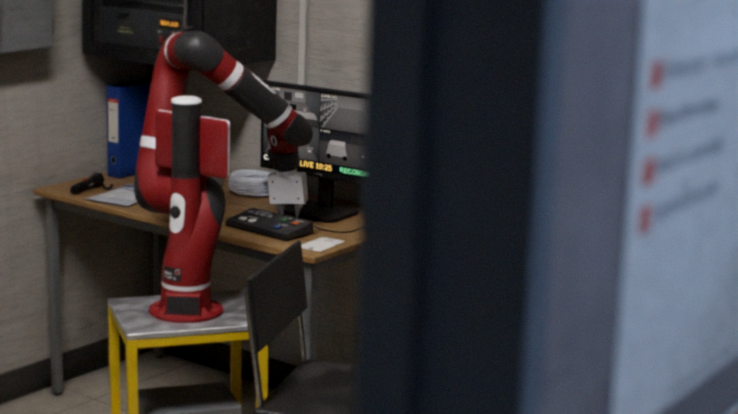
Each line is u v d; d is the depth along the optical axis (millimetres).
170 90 4040
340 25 4559
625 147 1163
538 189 1052
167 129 3919
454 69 1072
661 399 1321
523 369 1084
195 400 4044
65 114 4794
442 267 1112
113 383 4115
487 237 1082
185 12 4379
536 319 1086
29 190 4720
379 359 1166
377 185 1135
